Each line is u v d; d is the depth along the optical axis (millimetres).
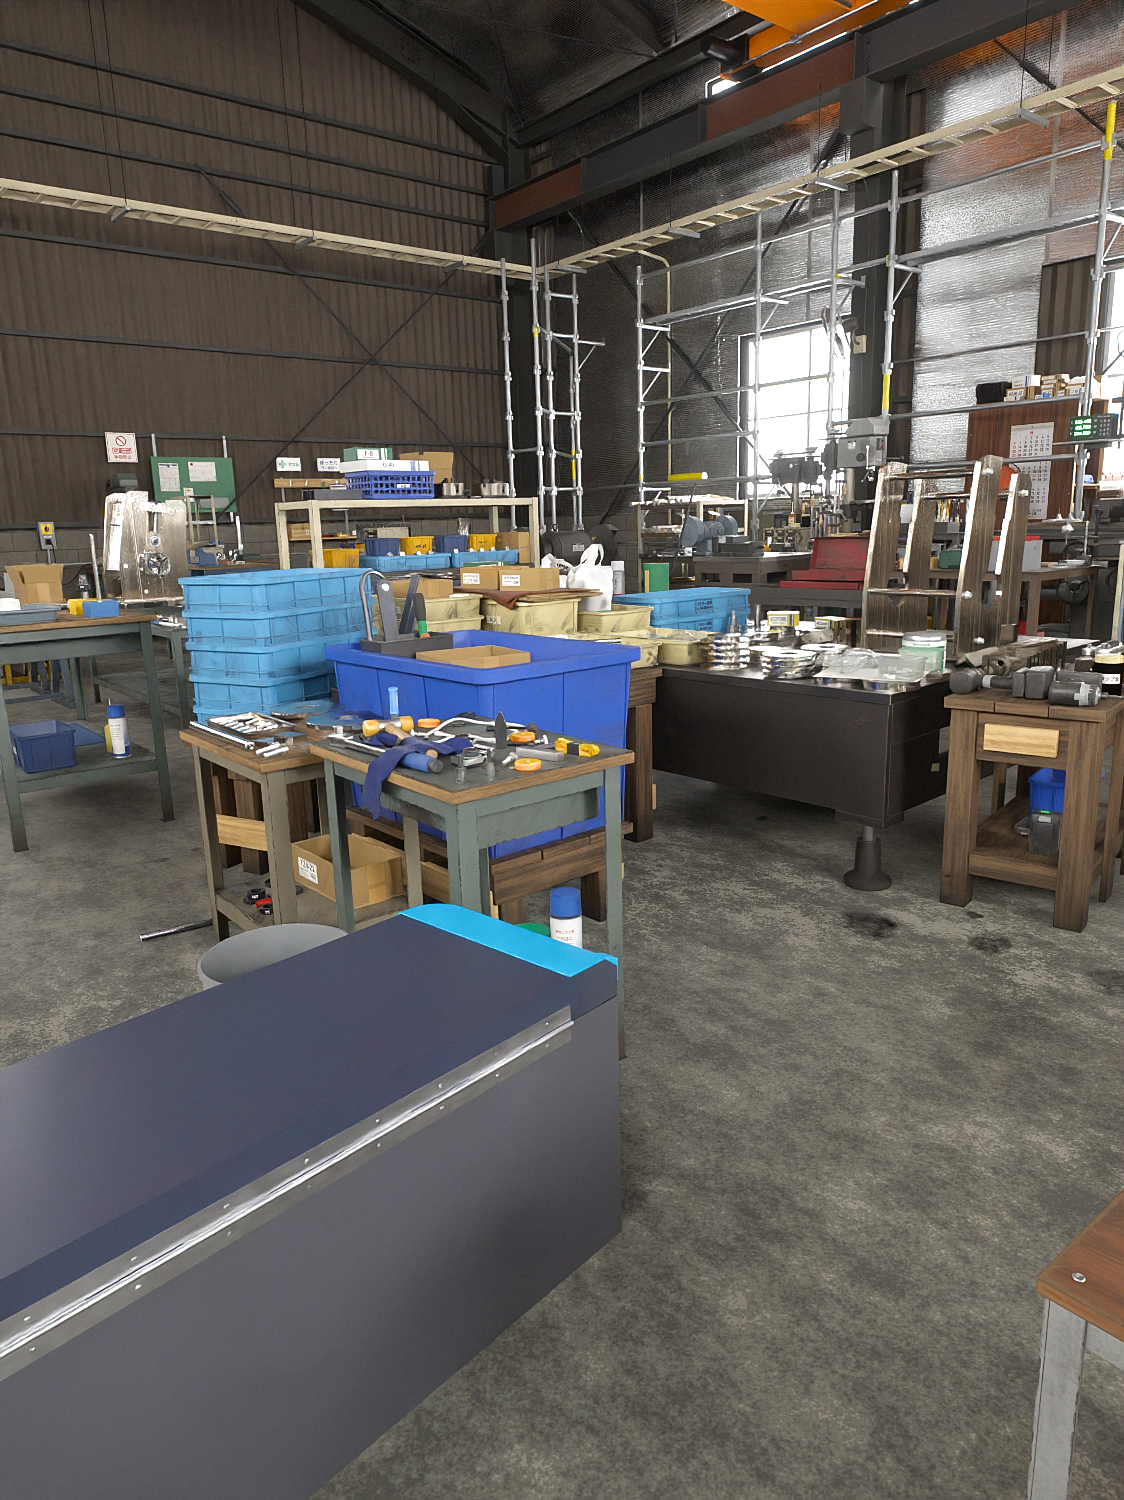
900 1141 1837
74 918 3023
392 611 3086
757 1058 2132
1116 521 6877
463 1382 1350
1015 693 2739
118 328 10810
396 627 3094
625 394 12623
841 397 10103
